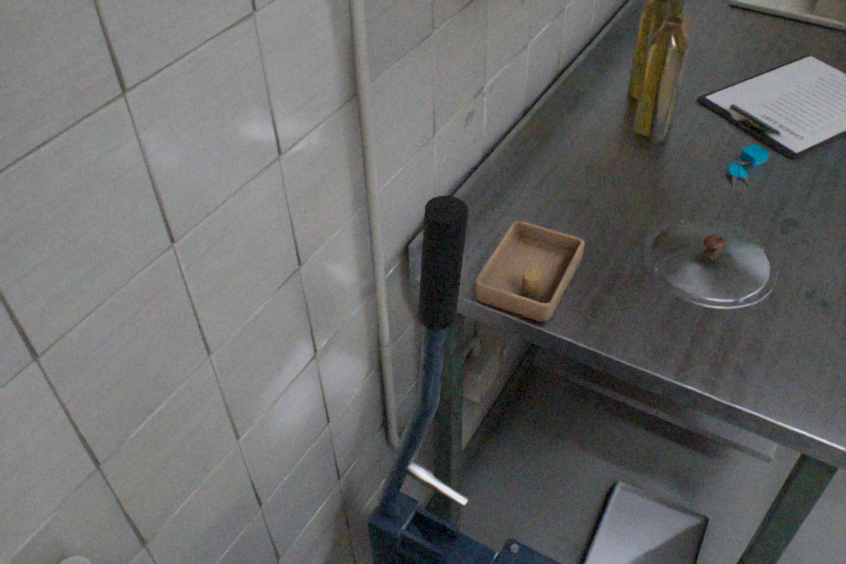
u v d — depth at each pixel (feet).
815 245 3.698
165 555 2.776
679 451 6.162
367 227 3.258
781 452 6.126
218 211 2.373
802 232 3.768
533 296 3.404
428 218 1.899
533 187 4.069
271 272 2.746
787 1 5.498
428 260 1.994
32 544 2.155
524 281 3.362
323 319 3.202
